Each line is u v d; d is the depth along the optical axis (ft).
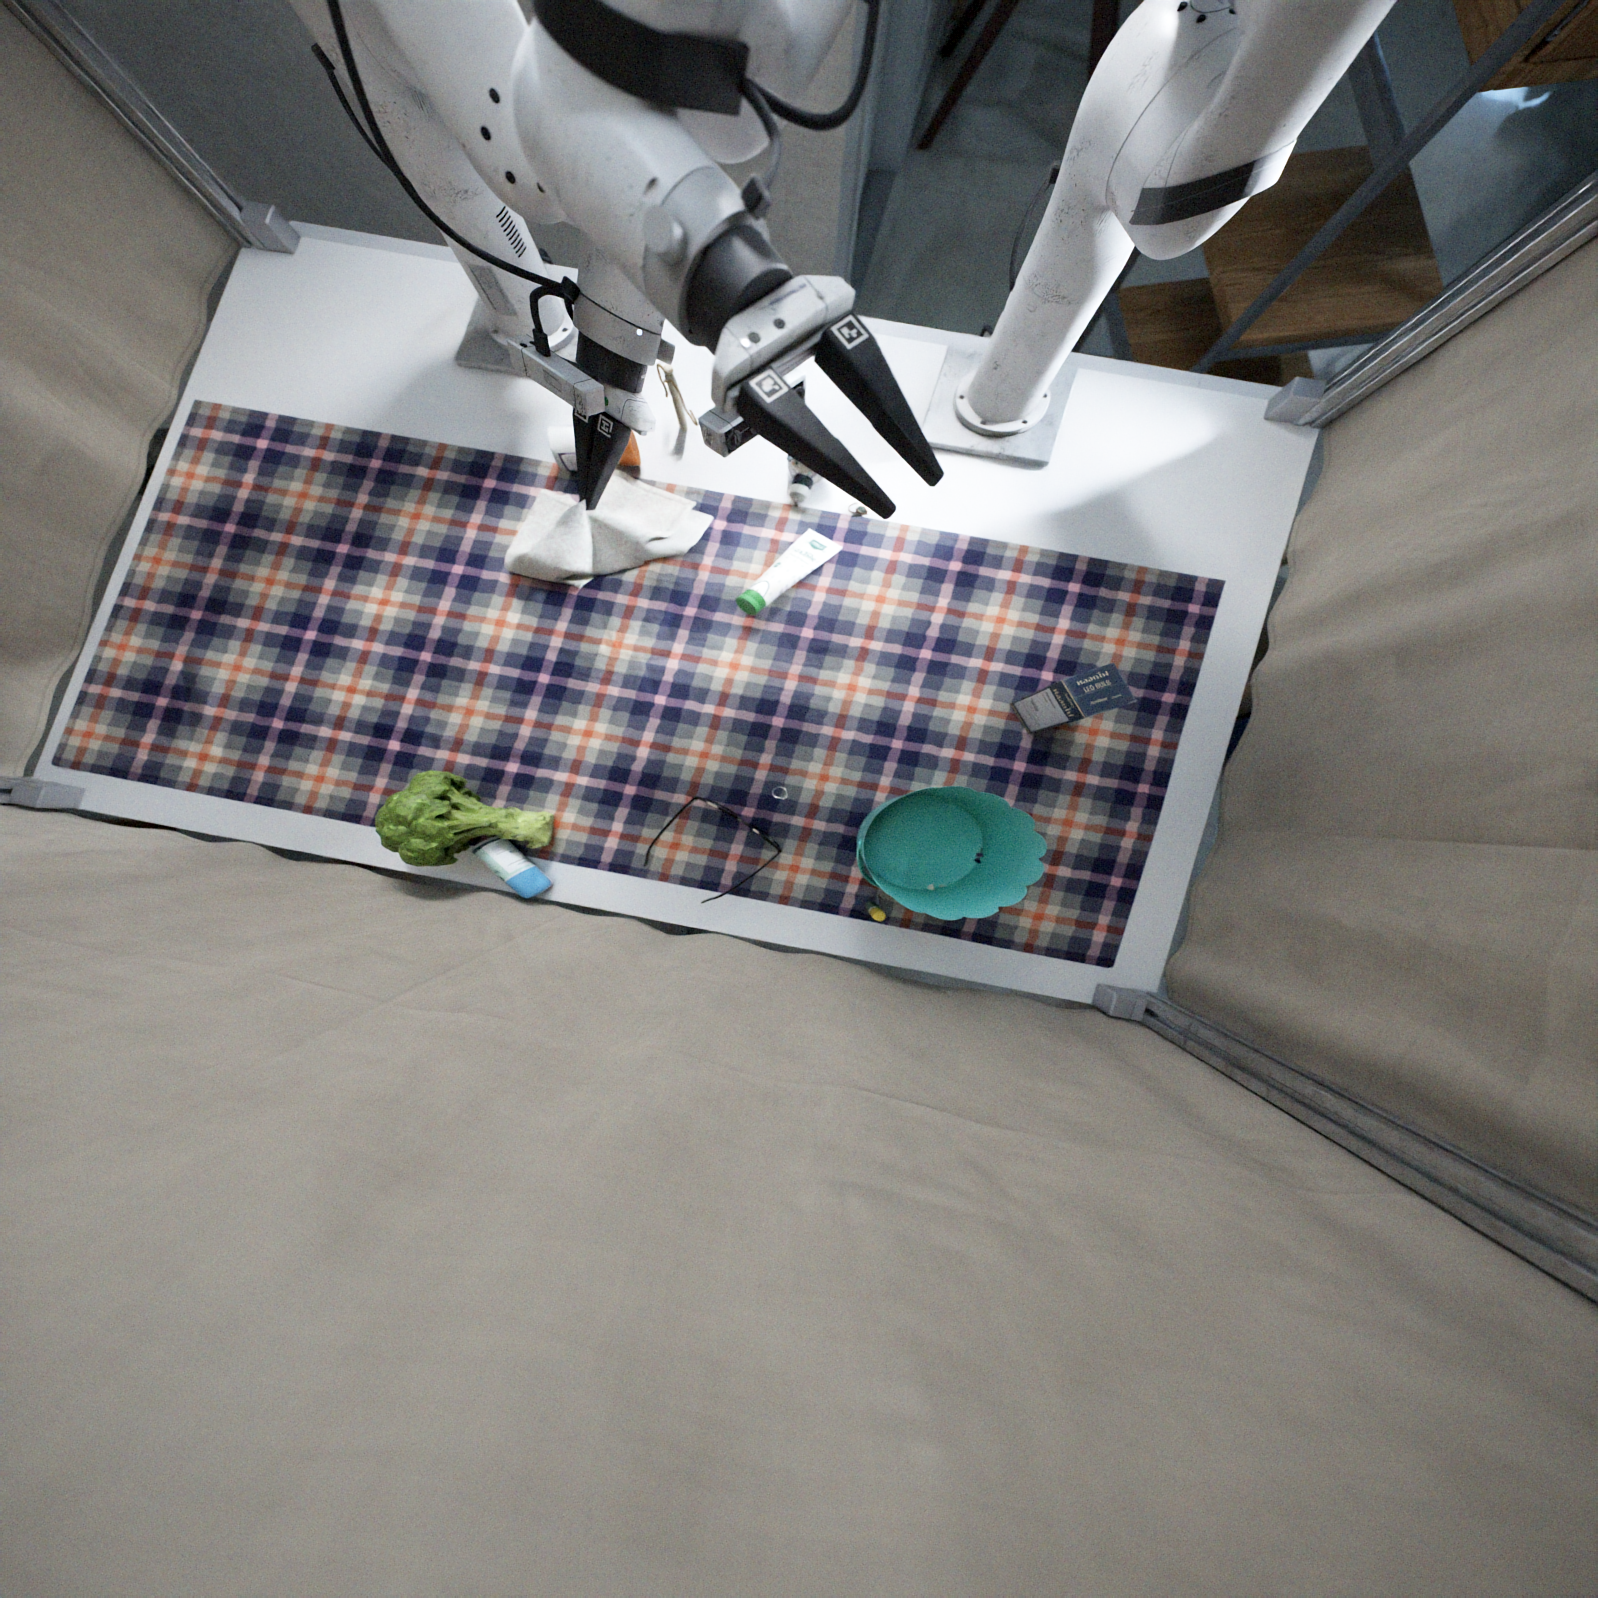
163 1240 0.516
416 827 1.598
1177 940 4.390
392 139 1.443
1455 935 1.204
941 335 2.109
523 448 2.094
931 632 2.036
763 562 2.057
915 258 4.718
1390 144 2.187
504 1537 0.366
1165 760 2.001
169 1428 0.401
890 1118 0.975
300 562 2.077
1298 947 1.549
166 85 2.779
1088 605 2.034
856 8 2.134
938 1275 0.648
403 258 2.140
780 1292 0.598
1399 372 1.790
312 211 3.330
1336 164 3.078
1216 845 1.972
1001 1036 1.542
